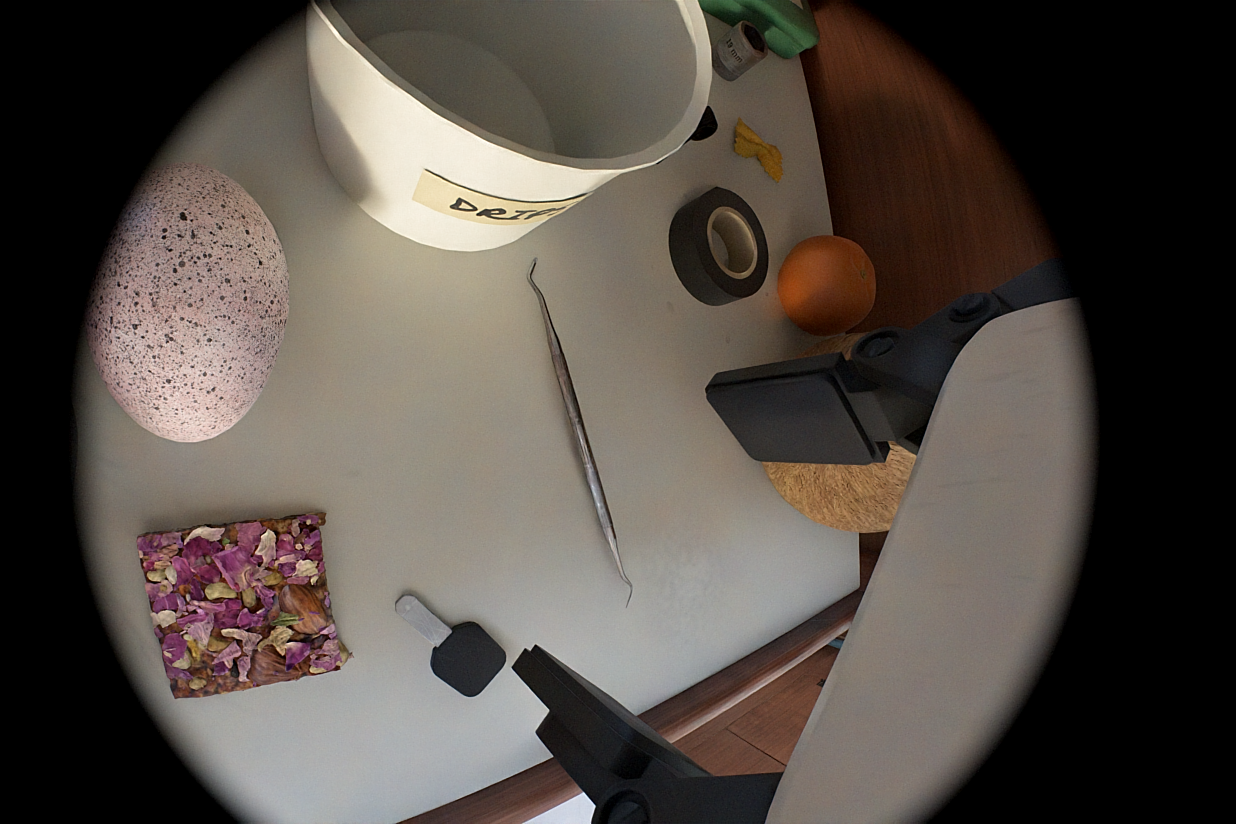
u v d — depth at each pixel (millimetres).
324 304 157
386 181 131
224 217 98
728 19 270
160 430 105
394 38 164
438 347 179
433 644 176
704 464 254
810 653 280
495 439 191
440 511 179
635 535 229
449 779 177
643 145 142
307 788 149
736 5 256
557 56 177
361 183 141
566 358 209
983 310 83
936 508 52
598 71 170
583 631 212
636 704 228
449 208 136
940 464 56
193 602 128
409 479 173
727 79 270
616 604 222
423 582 175
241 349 108
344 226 160
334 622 153
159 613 123
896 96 293
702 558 253
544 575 202
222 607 133
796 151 310
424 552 175
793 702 1423
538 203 134
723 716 1409
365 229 164
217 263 97
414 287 174
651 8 142
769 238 289
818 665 1611
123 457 124
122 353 89
